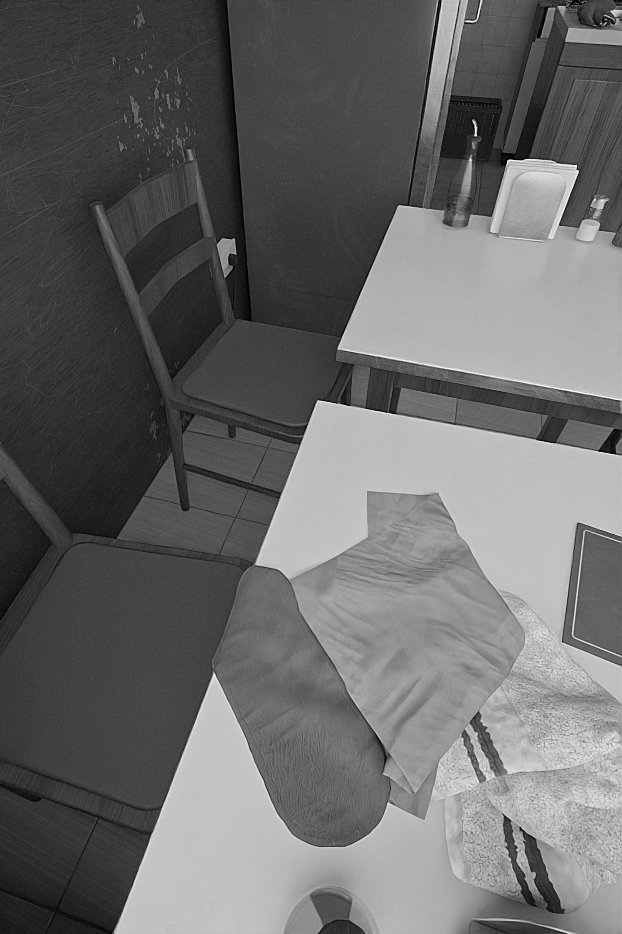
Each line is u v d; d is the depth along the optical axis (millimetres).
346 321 1883
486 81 3623
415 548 526
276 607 475
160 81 1176
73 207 987
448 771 372
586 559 520
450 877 348
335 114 1412
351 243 1665
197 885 342
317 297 1842
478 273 942
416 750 373
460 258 983
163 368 1089
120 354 1248
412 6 1210
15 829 964
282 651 447
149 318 1345
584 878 331
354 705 418
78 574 814
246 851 355
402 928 330
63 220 968
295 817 367
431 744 374
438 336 798
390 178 1493
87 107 968
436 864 352
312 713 411
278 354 1232
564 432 1743
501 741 365
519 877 330
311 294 1841
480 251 1005
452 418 1781
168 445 1616
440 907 337
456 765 371
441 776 374
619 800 341
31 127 853
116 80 1031
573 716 362
